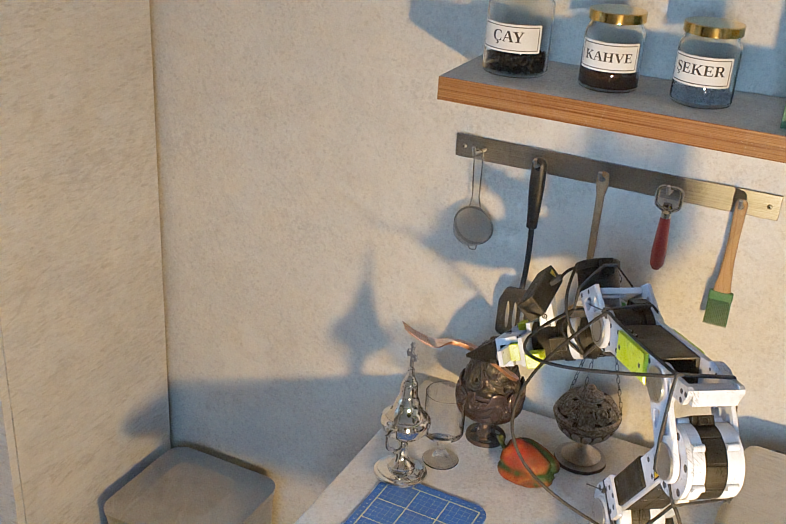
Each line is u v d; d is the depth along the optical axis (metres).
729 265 1.491
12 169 1.617
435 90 1.650
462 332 1.805
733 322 1.565
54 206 1.725
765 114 1.320
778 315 1.528
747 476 1.427
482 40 1.580
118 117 1.820
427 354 1.859
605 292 1.293
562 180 1.607
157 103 1.930
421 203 1.743
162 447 2.223
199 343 2.122
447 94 1.421
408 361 1.885
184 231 2.022
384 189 1.767
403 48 1.648
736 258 1.525
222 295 2.040
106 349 1.954
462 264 1.751
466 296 1.772
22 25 1.562
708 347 1.599
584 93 1.370
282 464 2.144
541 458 1.531
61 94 1.675
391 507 1.500
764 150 1.251
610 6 1.378
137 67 1.834
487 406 1.596
